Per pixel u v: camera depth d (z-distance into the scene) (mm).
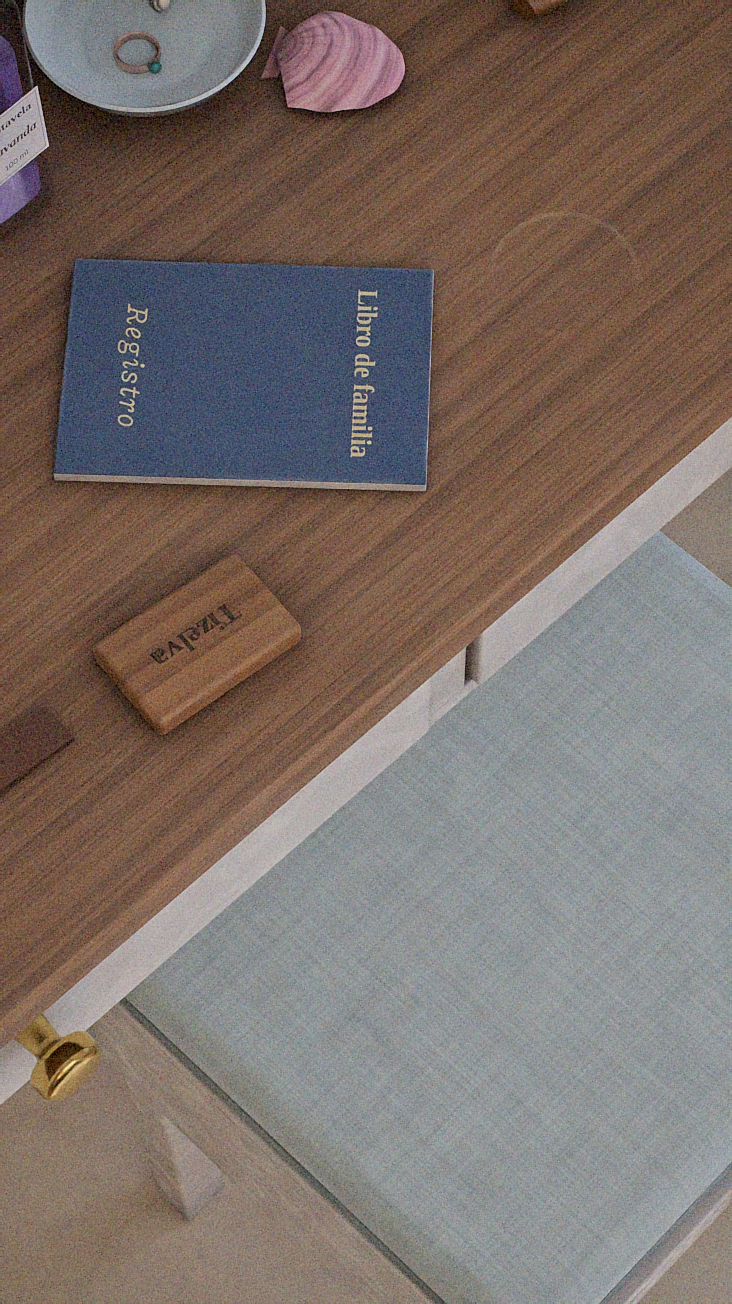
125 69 1228
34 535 1137
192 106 1213
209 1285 1767
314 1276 1769
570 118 1227
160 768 1091
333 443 1148
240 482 1143
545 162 1216
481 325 1180
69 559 1132
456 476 1148
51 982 1055
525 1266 1312
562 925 1386
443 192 1210
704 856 1402
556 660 1450
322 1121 1343
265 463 1144
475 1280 1310
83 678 1108
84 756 1094
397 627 1118
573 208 1206
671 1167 1332
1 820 1082
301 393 1159
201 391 1159
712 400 1163
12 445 1155
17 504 1143
